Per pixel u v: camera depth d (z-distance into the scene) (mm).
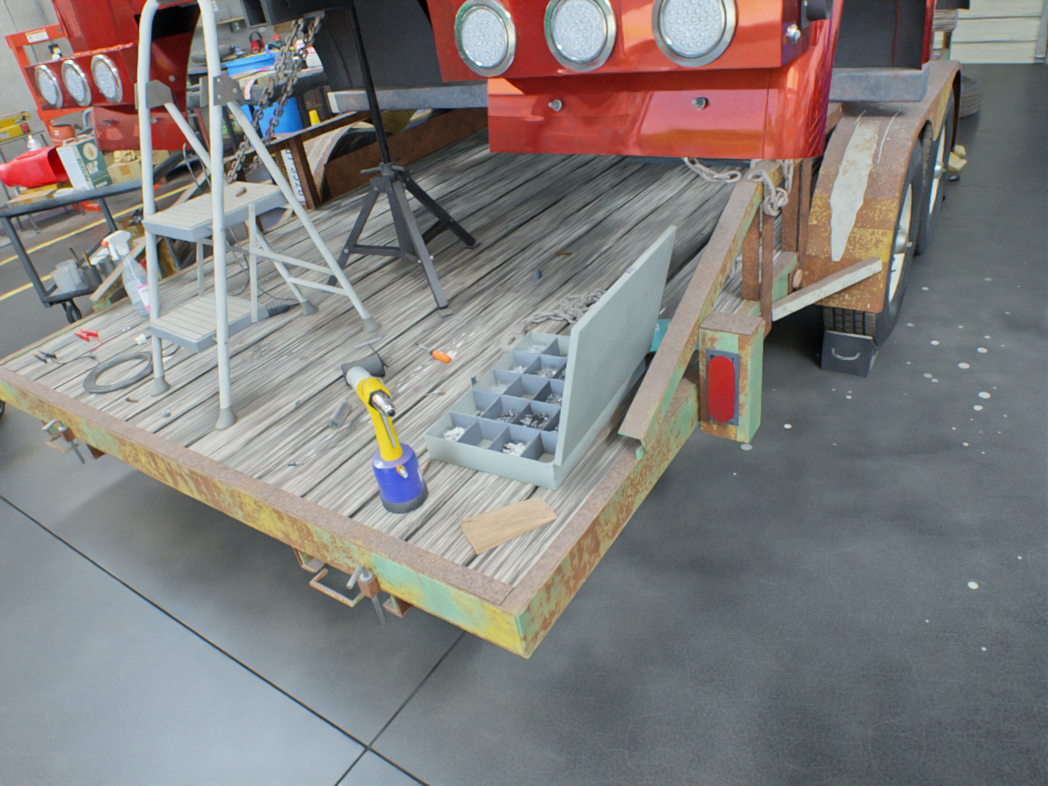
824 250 2124
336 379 1888
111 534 2276
